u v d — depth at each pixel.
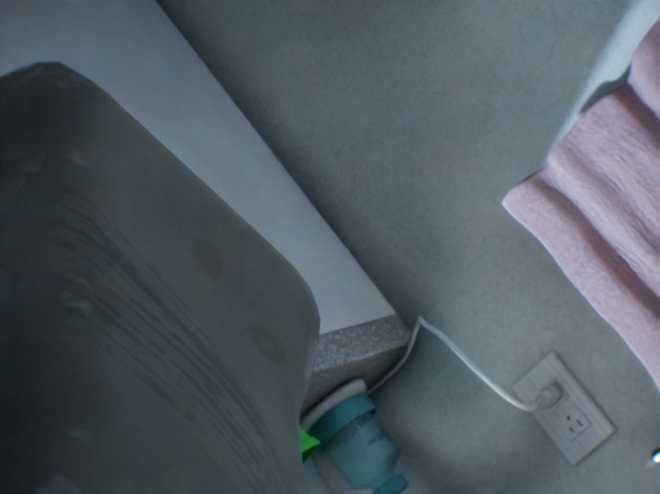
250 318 0.070
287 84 2.208
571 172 1.931
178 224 0.069
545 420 2.071
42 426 0.055
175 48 2.225
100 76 2.060
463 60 2.083
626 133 1.893
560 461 2.072
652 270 1.904
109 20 2.162
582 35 2.005
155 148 0.070
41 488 0.052
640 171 1.892
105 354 0.059
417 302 2.146
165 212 0.069
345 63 2.163
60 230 0.063
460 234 2.108
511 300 2.083
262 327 0.071
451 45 2.089
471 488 2.135
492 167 2.078
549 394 2.034
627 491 2.033
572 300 2.044
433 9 2.096
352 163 2.172
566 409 2.056
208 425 0.060
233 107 2.221
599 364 2.035
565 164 1.932
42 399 0.056
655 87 1.868
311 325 0.074
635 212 1.906
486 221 2.089
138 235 0.066
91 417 0.056
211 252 0.070
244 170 2.133
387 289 2.166
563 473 2.072
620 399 2.026
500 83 2.062
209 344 0.065
